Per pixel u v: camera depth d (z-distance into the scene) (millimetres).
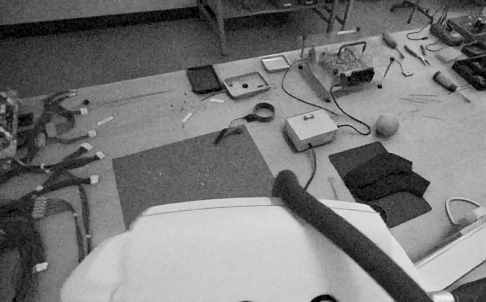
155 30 2350
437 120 857
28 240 501
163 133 690
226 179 632
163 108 740
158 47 2215
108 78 1932
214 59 2216
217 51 2286
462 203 680
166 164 635
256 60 922
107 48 2126
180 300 54
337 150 731
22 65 1900
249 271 56
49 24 2090
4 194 549
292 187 61
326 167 692
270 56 920
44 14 2034
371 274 51
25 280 461
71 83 1858
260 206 63
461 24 1187
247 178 641
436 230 626
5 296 450
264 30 2576
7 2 1894
